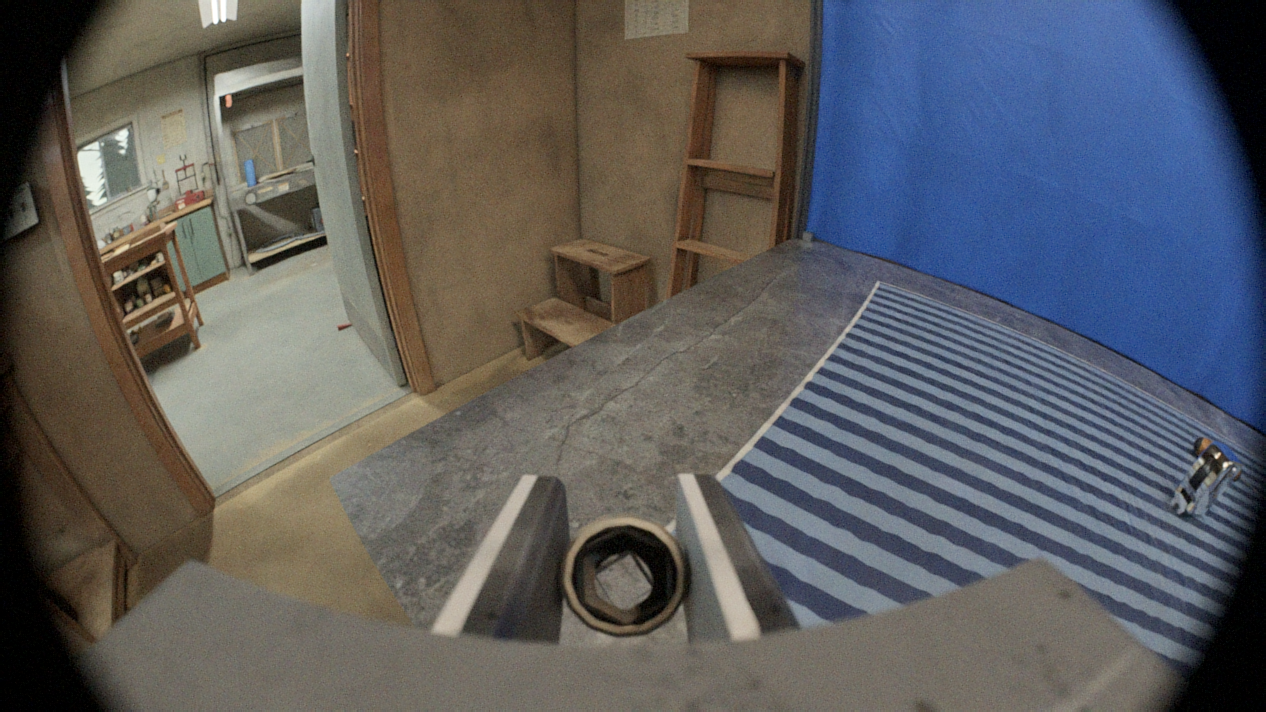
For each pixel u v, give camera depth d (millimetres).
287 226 3974
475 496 294
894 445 333
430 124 1293
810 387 408
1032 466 290
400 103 1176
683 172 1382
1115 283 447
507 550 58
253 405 1551
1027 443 316
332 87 1119
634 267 1647
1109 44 284
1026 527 237
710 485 84
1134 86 285
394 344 1629
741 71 1217
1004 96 480
